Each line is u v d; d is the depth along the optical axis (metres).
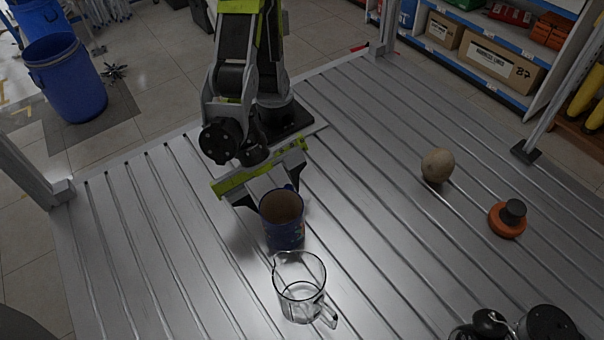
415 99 0.952
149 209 0.748
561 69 1.769
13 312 1.138
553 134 1.918
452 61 2.214
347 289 0.625
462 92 2.173
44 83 1.820
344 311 0.599
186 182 0.808
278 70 0.738
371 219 0.717
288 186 0.669
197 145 0.866
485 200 0.734
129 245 0.692
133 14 3.072
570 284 0.603
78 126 2.094
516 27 1.923
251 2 0.525
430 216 0.716
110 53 2.640
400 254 0.669
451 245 0.671
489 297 0.599
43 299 1.384
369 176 0.787
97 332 0.579
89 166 1.872
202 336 0.577
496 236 0.677
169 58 2.532
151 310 0.606
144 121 2.091
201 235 0.705
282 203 0.687
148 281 0.654
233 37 0.533
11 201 1.730
